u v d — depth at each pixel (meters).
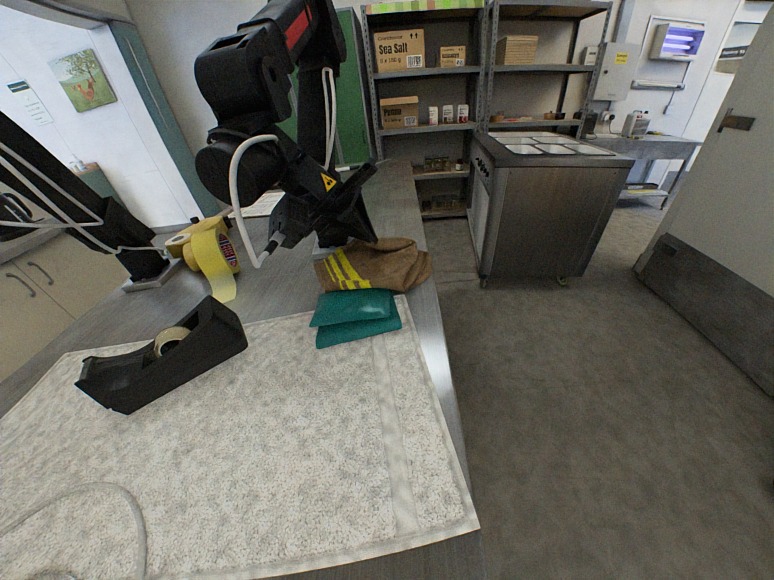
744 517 0.586
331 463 0.177
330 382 0.234
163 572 0.120
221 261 0.368
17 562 0.120
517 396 1.039
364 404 0.215
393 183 0.798
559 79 2.104
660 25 1.766
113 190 2.574
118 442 0.186
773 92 0.770
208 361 0.245
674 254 1.312
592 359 1.144
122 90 1.767
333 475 0.170
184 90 2.047
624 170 1.055
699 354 1.082
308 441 0.191
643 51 1.922
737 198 0.963
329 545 0.137
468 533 0.141
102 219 0.318
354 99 1.850
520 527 0.683
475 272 1.803
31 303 0.860
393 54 1.722
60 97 1.929
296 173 0.264
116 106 2.056
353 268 0.394
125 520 0.140
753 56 0.836
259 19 0.221
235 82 0.194
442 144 2.472
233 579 0.121
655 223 2.244
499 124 1.987
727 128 0.960
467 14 1.770
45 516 0.137
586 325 1.318
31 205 1.128
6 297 0.778
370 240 0.352
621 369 1.082
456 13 1.740
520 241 1.373
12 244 0.831
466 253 2.025
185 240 0.465
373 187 0.778
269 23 0.220
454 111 2.282
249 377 0.243
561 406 0.982
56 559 0.120
